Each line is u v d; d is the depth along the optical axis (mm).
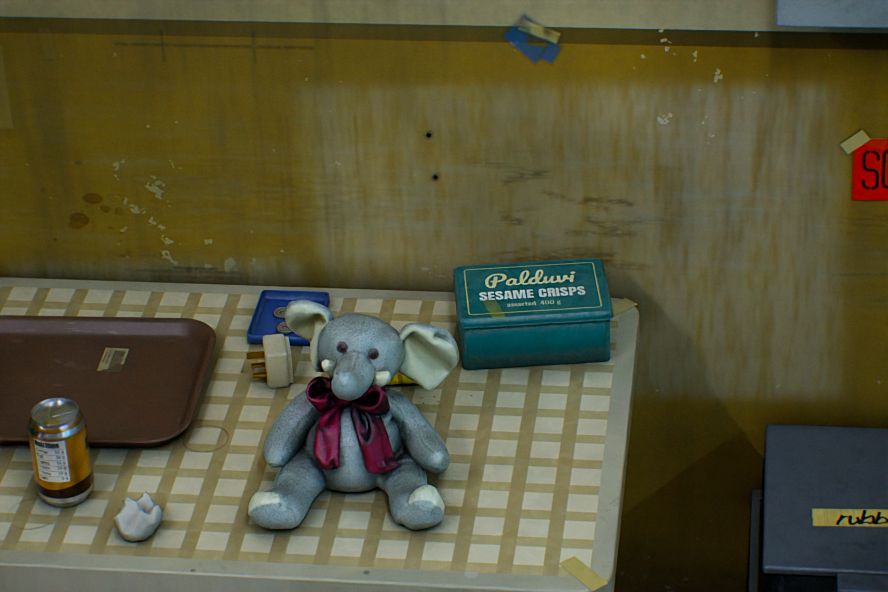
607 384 2999
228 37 3053
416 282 3209
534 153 3085
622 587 3432
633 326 3107
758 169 3057
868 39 2945
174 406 2992
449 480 2847
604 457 2873
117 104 3124
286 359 3001
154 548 2762
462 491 2828
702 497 3333
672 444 3293
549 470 2855
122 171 3176
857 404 3222
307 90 3079
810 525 3036
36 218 3231
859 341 3171
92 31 3073
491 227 3150
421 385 2839
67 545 2773
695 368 3225
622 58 3000
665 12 2960
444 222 3155
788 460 3151
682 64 2994
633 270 3157
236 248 3216
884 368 3188
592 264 3090
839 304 3145
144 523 2759
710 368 3222
